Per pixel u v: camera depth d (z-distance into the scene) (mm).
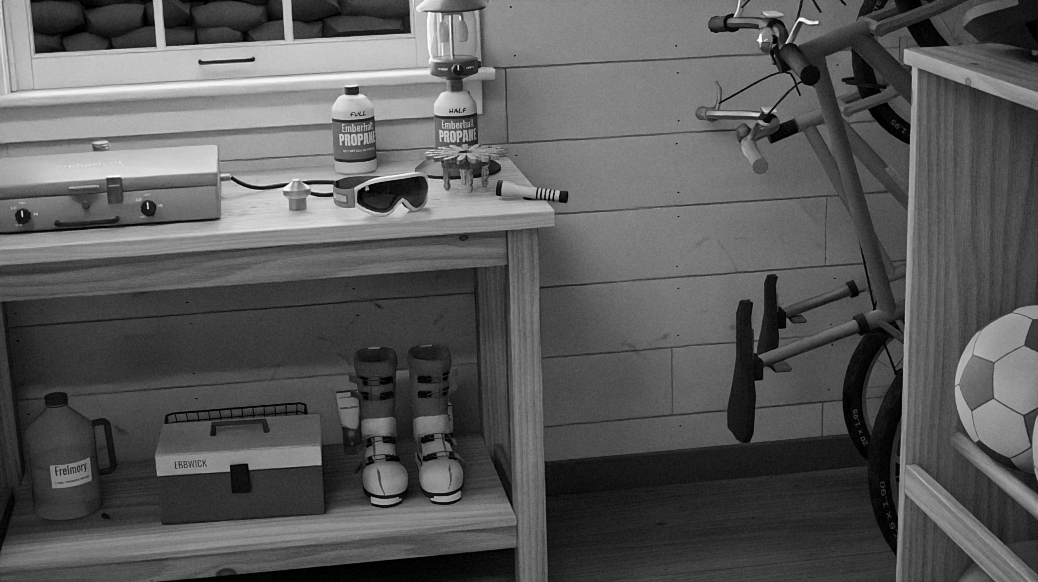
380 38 4045
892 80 3184
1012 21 1947
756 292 4321
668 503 4284
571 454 4352
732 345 4347
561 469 4341
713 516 4196
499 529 3720
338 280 4132
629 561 3958
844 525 4116
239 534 3668
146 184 3448
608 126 4144
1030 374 2098
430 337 4208
